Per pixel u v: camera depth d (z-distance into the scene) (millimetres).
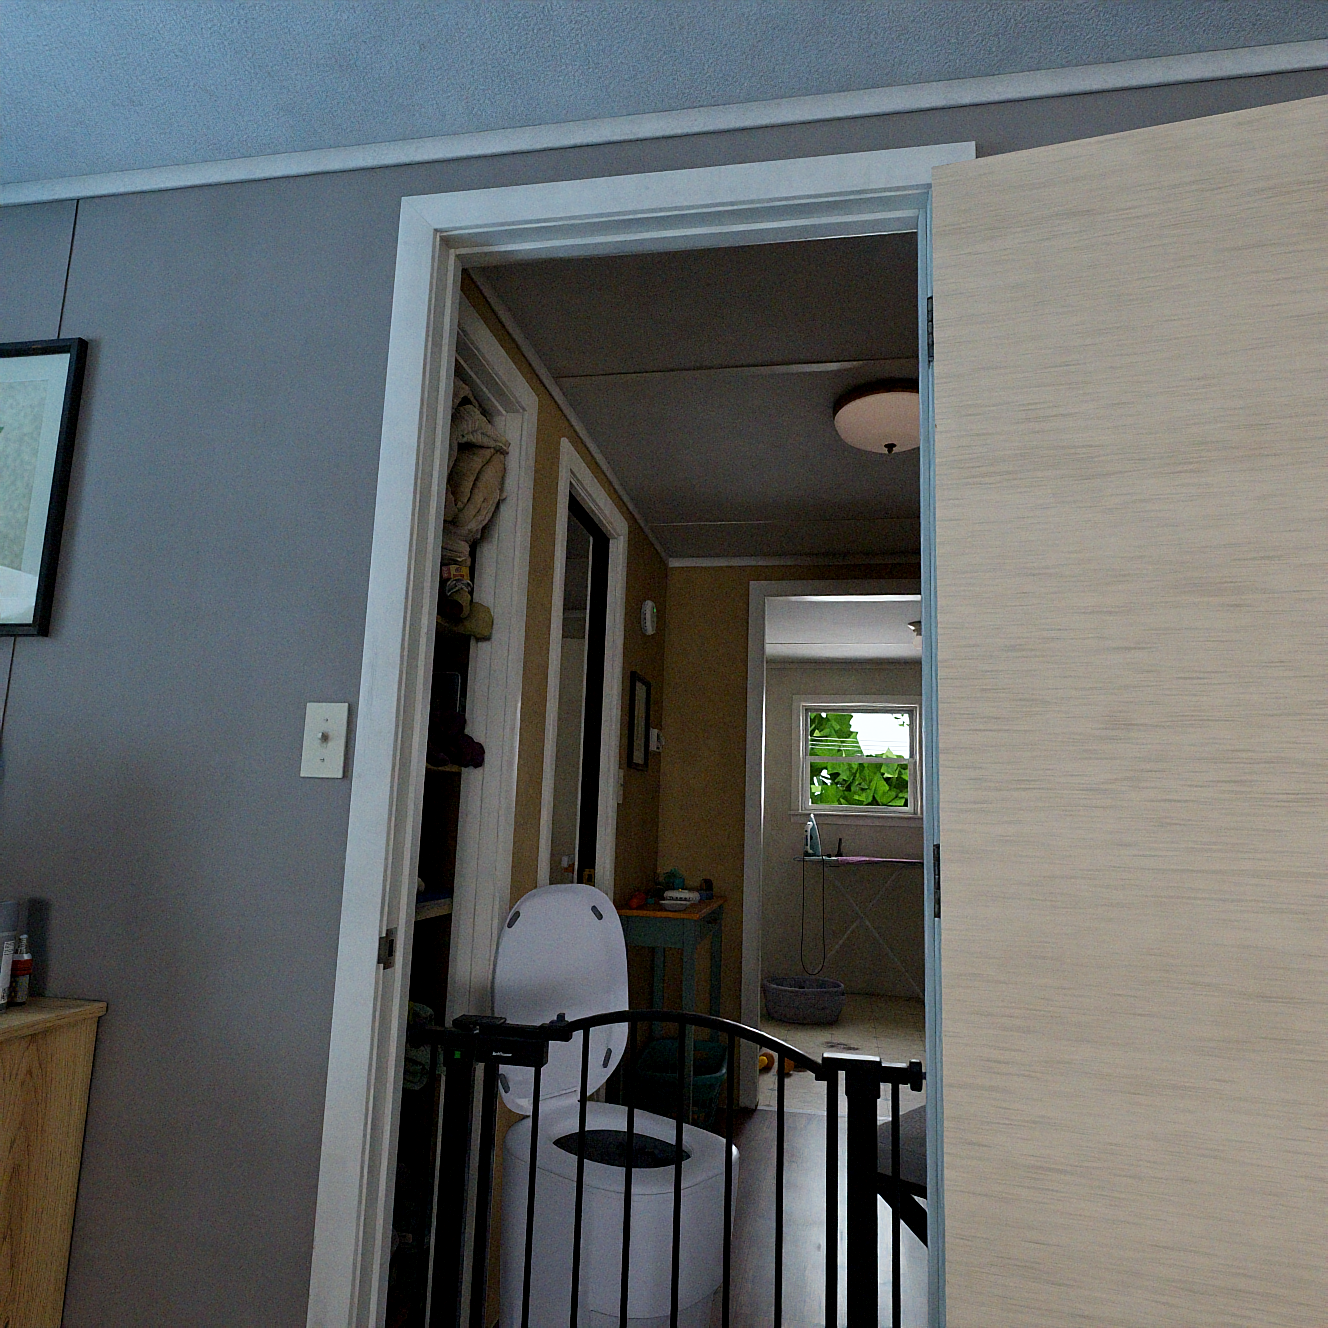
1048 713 1165
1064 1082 1095
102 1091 1403
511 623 2128
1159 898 1094
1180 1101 1056
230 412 1553
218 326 1585
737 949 3726
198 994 1399
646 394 2481
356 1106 1314
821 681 6524
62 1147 1352
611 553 3145
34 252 1685
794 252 1840
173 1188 1358
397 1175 2039
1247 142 1197
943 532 1241
